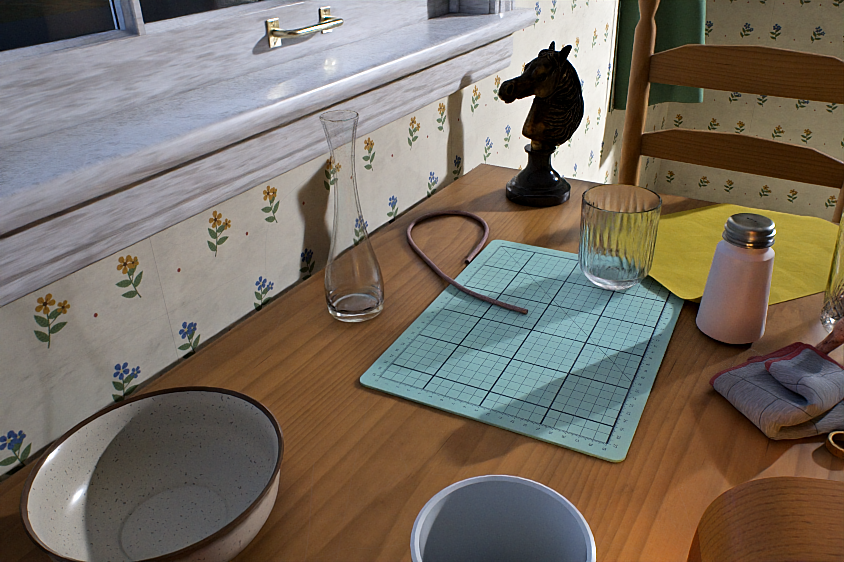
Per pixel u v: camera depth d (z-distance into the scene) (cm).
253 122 65.0
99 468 47.4
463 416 54.8
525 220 86.7
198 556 38.4
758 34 203.5
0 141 56.9
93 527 44.5
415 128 97.8
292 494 48.3
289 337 65.5
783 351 57.9
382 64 80.7
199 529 45.1
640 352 61.2
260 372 60.8
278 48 81.1
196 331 71.0
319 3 85.3
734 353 61.0
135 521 45.9
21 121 58.0
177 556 37.3
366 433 53.5
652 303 68.2
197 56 71.6
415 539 32.6
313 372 60.6
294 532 45.4
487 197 93.5
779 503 29.8
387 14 97.5
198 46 71.4
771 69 101.3
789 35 199.6
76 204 52.0
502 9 109.6
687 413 54.4
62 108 60.7
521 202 90.7
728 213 86.5
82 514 45.0
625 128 116.5
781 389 53.5
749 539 29.2
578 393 56.5
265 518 42.5
